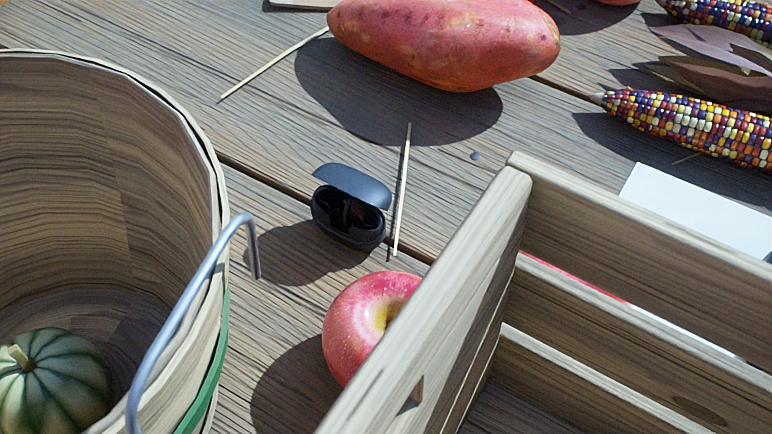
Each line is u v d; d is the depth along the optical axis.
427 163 0.653
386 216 0.623
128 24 0.753
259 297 0.582
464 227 0.346
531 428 0.511
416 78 0.682
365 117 0.683
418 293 0.327
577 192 0.359
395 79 0.709
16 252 0.547
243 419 0.529
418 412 0.366
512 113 0.685
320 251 0.605
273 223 0.620
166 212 0.500
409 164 0.653
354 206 0.587
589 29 0.745
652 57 0.723
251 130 0.675
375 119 0.682
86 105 0.471
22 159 0.506
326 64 0.720
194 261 0.498
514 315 0.458
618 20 0.752
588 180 0.642
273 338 0.563
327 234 0.604
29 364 0.473
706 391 0.408
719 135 0.627
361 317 0.496
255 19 0.756
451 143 0.666
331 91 0.701
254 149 0.663
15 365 0.476
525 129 0.674
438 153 0.660
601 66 0.717
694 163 0.652
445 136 0.670
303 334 0.564
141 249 0.541
